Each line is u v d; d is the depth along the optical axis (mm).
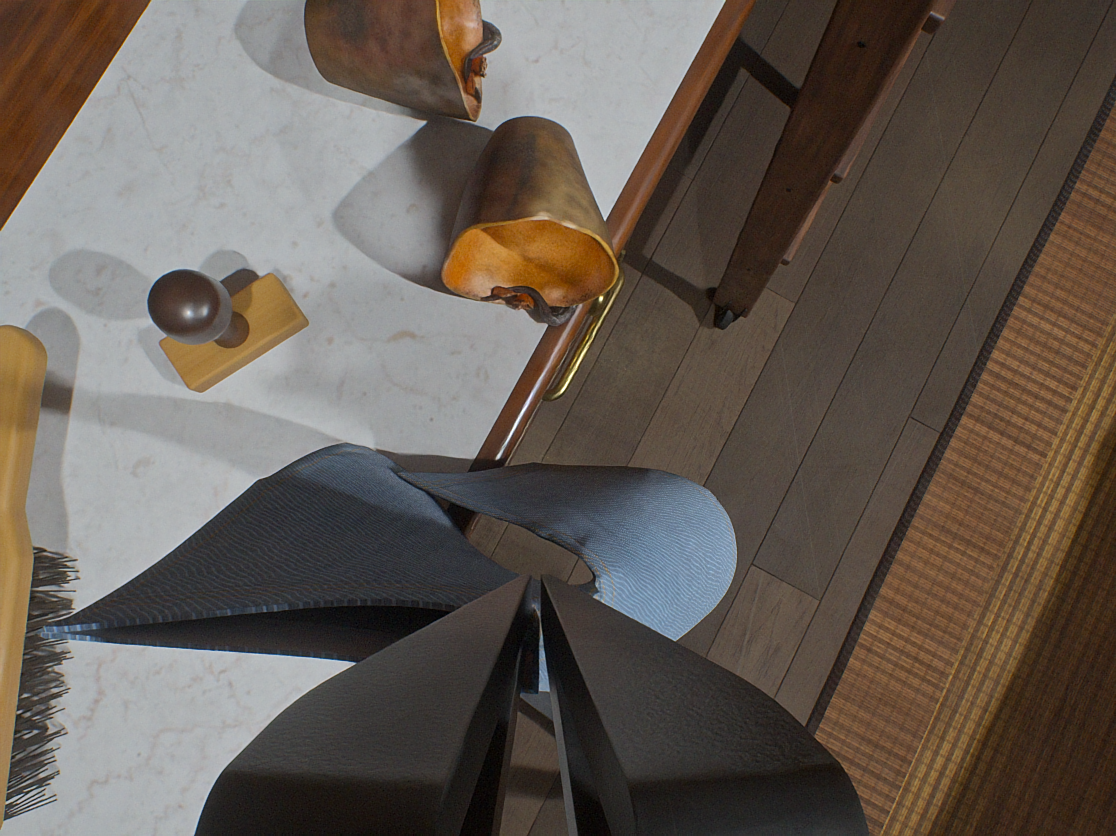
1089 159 1392
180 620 178
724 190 1360
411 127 410
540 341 402
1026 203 1384
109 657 375
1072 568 1313
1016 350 1349
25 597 338
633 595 292
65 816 367
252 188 403
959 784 1267
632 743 75
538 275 402
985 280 1365
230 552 214
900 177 1378
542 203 328
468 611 117
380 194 405
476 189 345
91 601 377
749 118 1377
